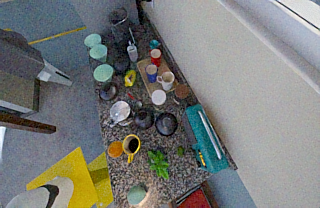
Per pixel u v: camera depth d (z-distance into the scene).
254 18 0.262
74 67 1.838
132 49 0.723
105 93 0.604
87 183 0.663
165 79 0.702
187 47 0.510
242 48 0.275
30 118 1.520
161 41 0.762
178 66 0.676
